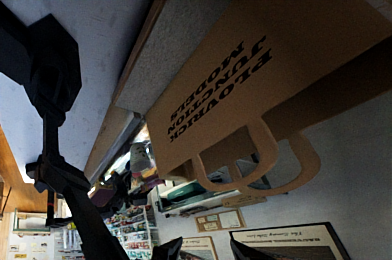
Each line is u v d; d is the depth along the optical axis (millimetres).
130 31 304
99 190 892
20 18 284
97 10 276
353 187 916
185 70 303
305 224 1073
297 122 227
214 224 1652
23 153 683
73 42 313
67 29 299
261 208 1302
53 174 179
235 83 221
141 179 681
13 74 339
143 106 398
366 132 883
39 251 4173
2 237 4123
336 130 975
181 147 306
